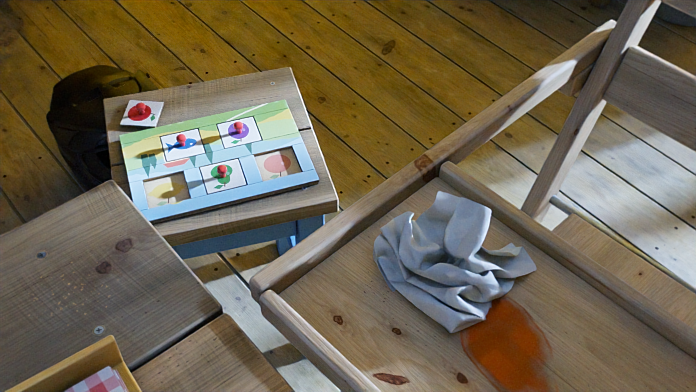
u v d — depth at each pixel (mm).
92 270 711
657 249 1689
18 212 1762
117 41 2163
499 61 2107
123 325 673
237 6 2271
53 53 2127
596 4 2261
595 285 706
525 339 671
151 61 2107
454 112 1976
